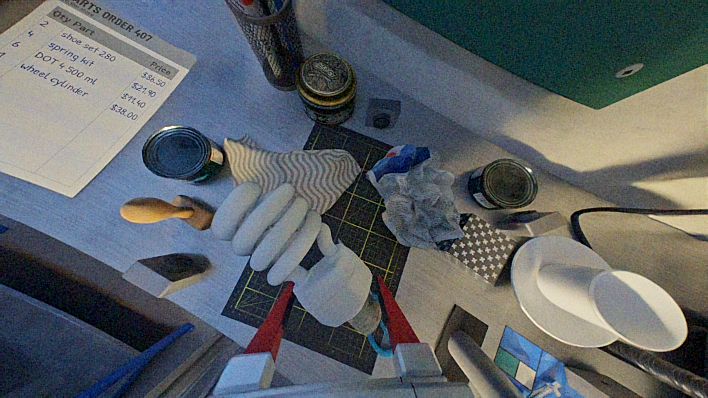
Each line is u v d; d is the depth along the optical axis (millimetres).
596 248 266
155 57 281
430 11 185
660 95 176
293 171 236
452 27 185
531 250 247
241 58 290
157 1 298
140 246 235
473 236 220
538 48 169
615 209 231
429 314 238
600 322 192
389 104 241
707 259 270
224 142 260
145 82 274
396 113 245
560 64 171
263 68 278
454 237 218
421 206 247
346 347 224
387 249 247
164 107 269
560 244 248
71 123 257
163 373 1025
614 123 203
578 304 201
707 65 158
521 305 226
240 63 289
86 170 247
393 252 247
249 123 272
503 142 281
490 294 246
